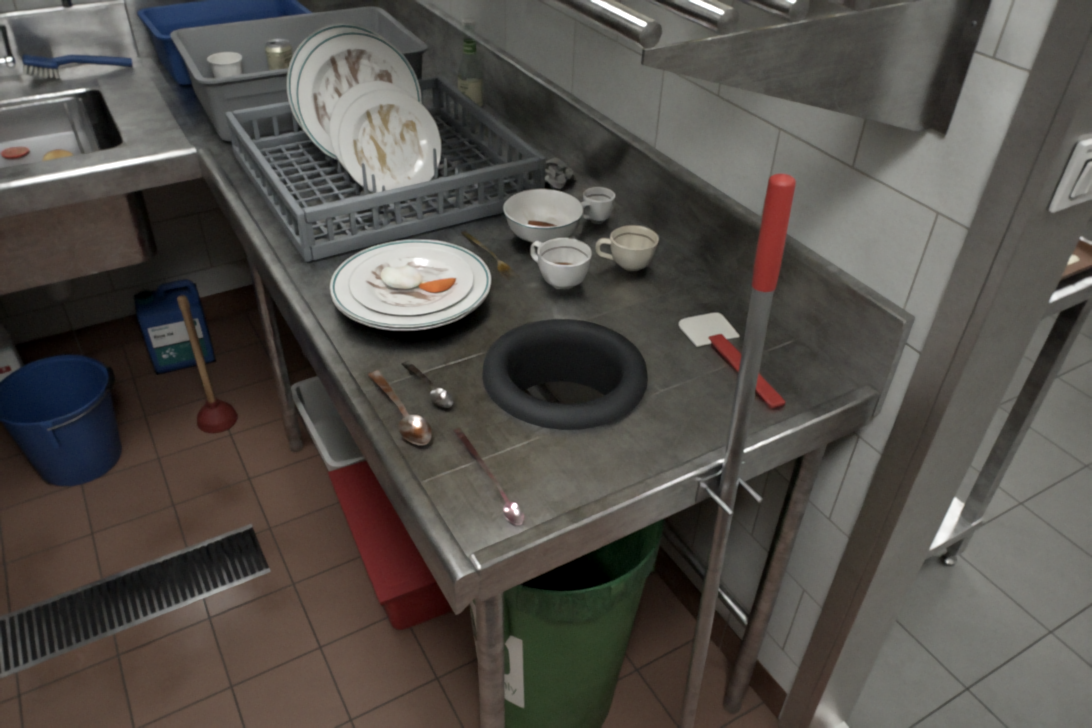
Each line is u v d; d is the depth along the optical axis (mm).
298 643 1942
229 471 2354
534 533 1034
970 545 2218
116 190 1810
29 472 2332
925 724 1829
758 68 865
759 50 852
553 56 1821
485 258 1558
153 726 1780
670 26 1459
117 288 2673
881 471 1321
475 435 1191
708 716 1830
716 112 1422
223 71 2046
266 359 2744
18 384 2275
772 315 1422
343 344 1346
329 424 2509
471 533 1054
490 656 1180
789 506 1426
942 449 1250
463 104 1902
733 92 1373
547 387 2374
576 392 2220
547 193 1651
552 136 1887
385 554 1926
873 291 1232
